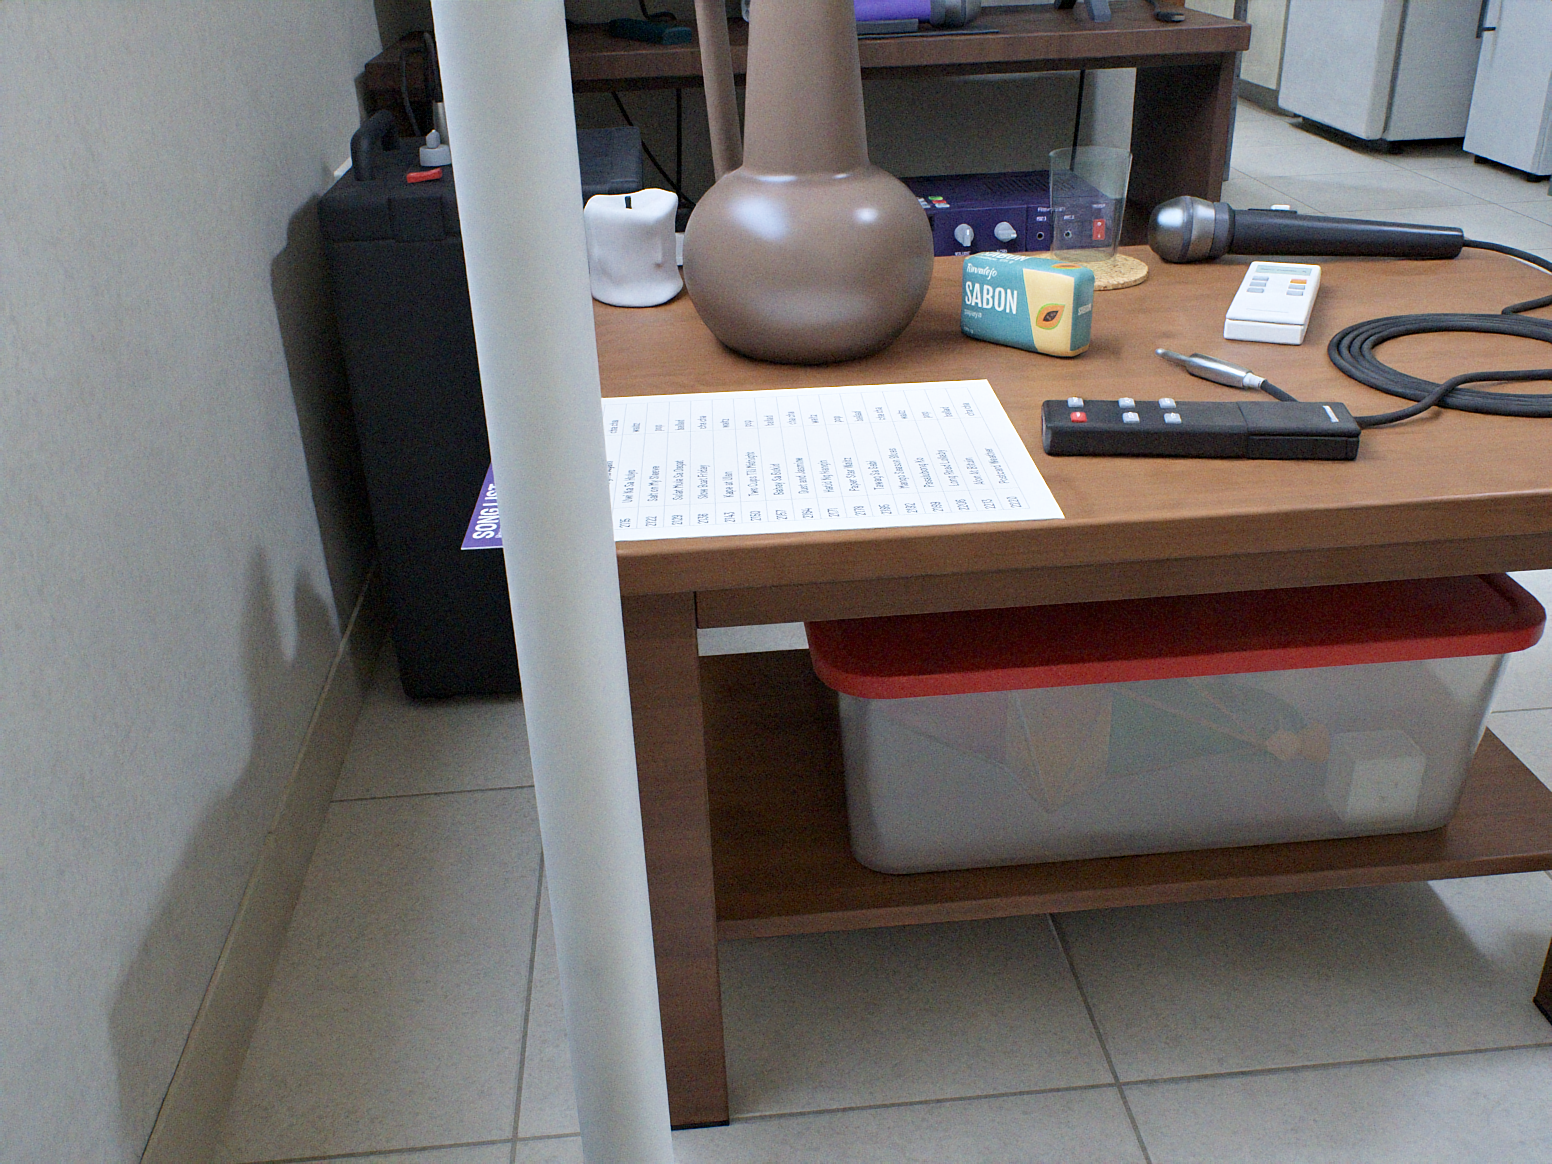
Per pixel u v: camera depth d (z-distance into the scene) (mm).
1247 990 1016
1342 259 1117
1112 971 1038
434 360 1232
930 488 736
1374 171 3532
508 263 365
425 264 1195
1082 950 1059
